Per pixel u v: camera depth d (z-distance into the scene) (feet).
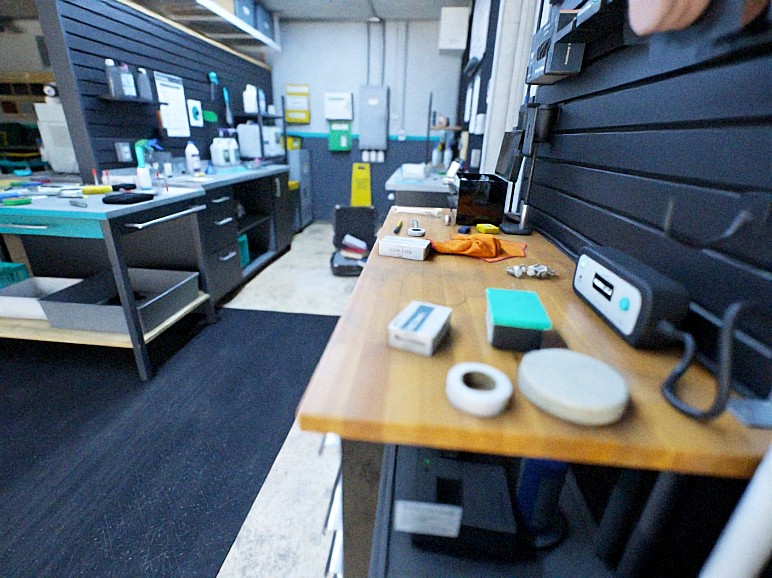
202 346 7.185
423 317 1.615
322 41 14.747
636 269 1.683
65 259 8.327
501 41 6.671
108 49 7.445
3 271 6.915
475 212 3.737
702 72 1.683
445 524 1.348
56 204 5.331
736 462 1.068
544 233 3.454
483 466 1.230
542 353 1.392
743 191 1.482
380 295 2.058
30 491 4.221
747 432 1.145
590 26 2.405
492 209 3.706
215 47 11.179
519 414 1.191
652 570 1.328
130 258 8.147
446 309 1.698
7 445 4.820
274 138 13.667
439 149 13.105
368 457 1.268
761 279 1.333
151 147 8.375
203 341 7.358
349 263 11.000
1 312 6.539
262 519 4.006
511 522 1.312
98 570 3.486
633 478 1.185
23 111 16.955
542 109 3.417
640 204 2.088
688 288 1.683
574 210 2.964
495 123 7.132
